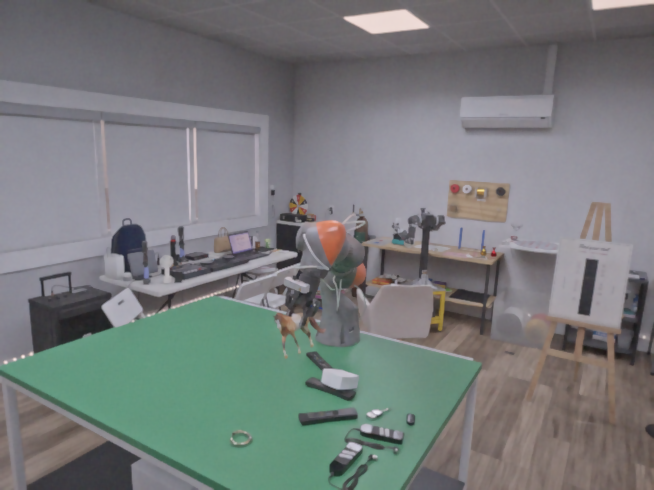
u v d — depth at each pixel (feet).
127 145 14.169
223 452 4.975
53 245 12.535
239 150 18.311
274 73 19.292
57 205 12.569
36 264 12.141
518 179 16.353
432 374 6.913
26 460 8.953
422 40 15.299
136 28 13.727
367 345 7.874
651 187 14.395
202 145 16.657
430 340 15.441
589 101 14.892
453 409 6.045
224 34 15.425
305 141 20.701
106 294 11.289
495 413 11.172
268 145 19.585
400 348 7.799
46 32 11.655
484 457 9.520
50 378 6.405
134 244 13.073
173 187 15.850
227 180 17.955
